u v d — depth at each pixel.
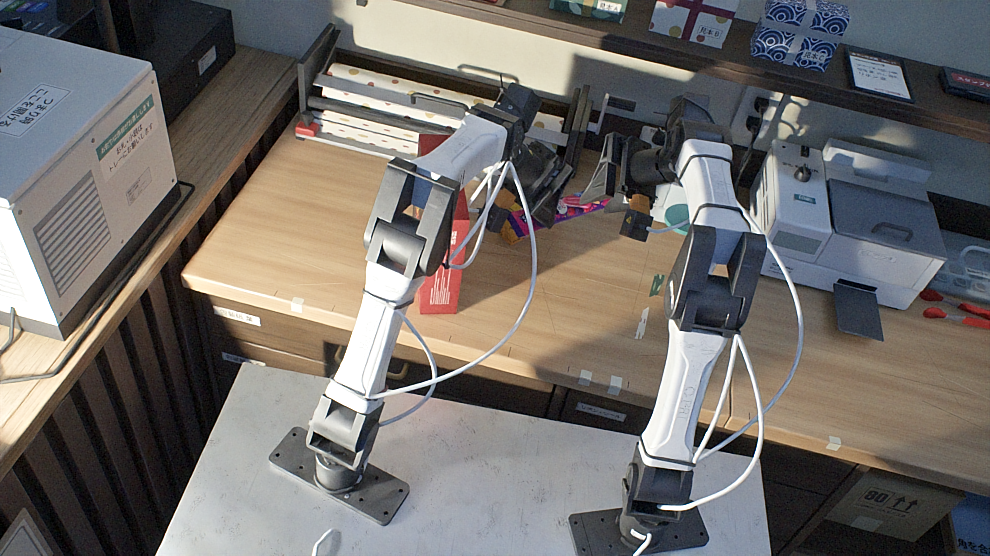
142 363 1.300
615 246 1.505
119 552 1.393
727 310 0.948
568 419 1.394
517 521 1.120
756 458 0.976
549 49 1.583
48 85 1.098
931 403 1.343
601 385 1.277
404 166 0.953
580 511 1.144
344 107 1.559
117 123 1.121
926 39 1.413
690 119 1.140
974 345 1.456
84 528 1.247
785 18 1.306
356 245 1.410
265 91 1.604
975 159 1.552
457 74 1.668
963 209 1.615
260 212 1.434
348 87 1.558
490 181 1.239
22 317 1.104
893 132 1.550
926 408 1.333
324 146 1.589
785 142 1.569
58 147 1.014
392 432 1.191
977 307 1.493
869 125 1.550
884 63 1.398
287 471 1.112
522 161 1.217
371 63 1.673
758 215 1.536
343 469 1.062
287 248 1.381
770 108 1.543
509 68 1.632
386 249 0.971
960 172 1.579
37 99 1.074
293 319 1.362
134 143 1.176
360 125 1.592
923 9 1.379
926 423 1.311
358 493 1.104
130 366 1.263
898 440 1.278
